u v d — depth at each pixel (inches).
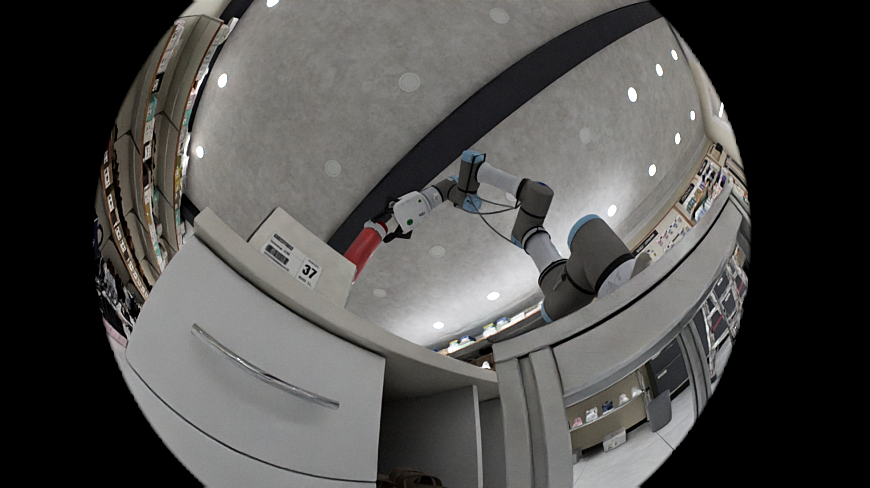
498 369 4.88
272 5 26.38
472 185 24.23
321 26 39.20
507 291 110.76
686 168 51.76
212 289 6.40
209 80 38.85
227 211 80.80
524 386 4.34
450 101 58.47
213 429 2.49
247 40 34.05
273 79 48.62
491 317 124.87
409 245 92.36
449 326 131.00
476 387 16.95
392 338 12.43
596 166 66.78
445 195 27.43
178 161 44.68
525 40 42.25
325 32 41.08
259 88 49.45
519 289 110.09
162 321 3.24
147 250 44.27
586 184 72.20
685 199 52.49
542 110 57.23
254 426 4.20
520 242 21.50
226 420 3.36
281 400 6.09
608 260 9.05
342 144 66.74
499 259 96.82
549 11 31.69
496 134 64.27
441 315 123.22
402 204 25.46
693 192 43.31
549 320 14.34
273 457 3.63
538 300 117.20
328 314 10.27
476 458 10.78
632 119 49.94
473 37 44.26
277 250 10.63
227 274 7.46
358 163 71.15
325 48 45.08
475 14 38.48
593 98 50.10
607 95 47.47
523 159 68.85
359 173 73.41
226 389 4.39
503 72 49.28
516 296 113.73
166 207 55.34
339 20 38.82
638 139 54.56
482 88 53.08
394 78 53.91
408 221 26.43
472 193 24.91
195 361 3.89
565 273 12.98
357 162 70.92
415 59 50.03
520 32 40.59
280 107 55.91
